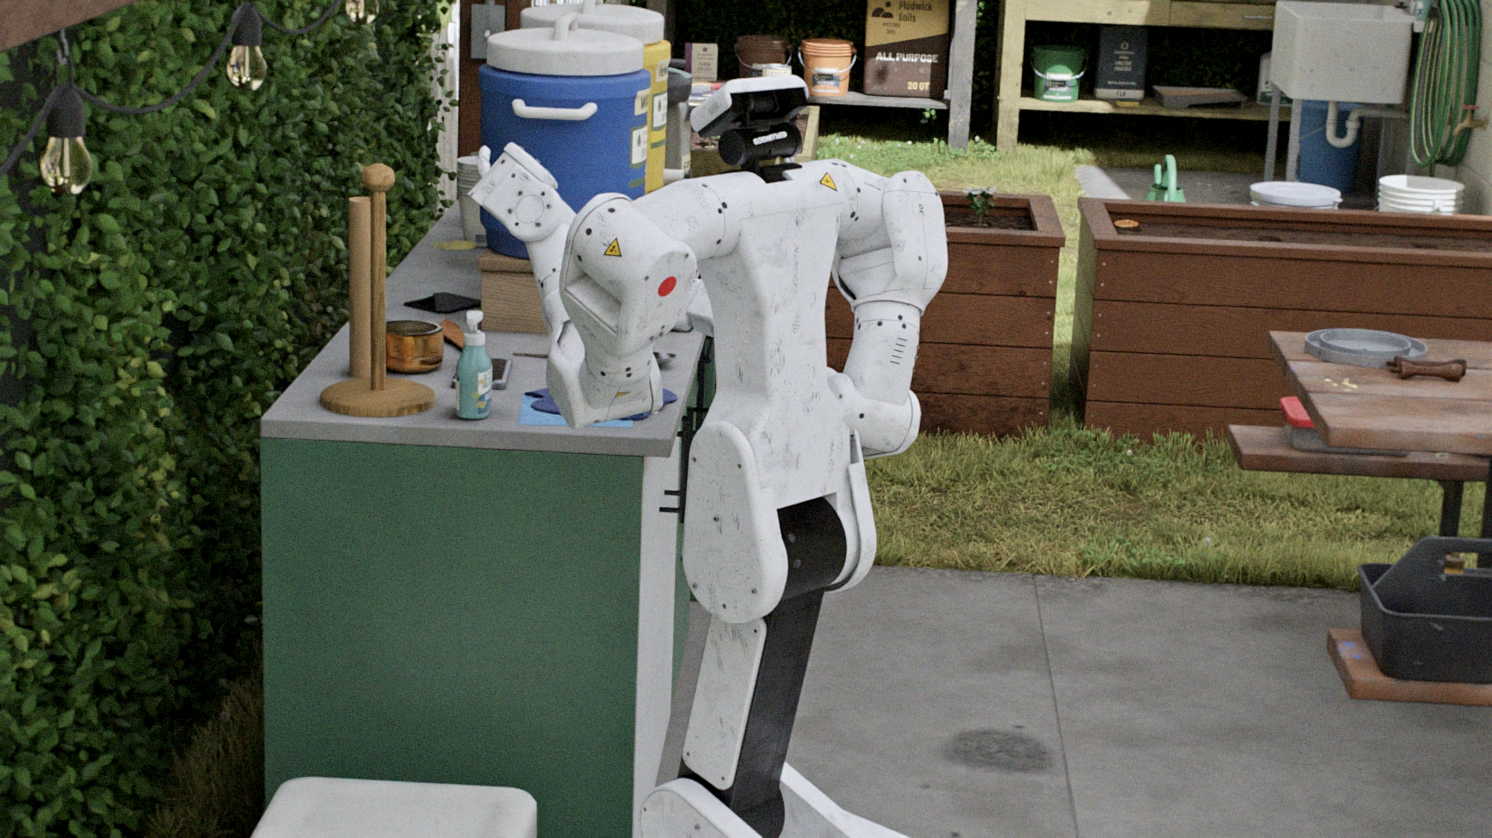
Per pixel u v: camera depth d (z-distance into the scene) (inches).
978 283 269.75
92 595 153.41
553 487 145.42
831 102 453.58
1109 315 270.09
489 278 166.63
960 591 226.80
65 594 149.93
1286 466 209.83
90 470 157.52
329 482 145.90
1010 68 448.31
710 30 473.89
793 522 128.53
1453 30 365.84
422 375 155.72
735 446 125.71
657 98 181.32
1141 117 475.32
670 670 178.12
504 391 152.86
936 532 241.64
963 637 215.38
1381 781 189.12
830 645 212.21
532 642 147.99
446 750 150.03
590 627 147.60
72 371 152.88
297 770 150.76
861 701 200.35
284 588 147.74
